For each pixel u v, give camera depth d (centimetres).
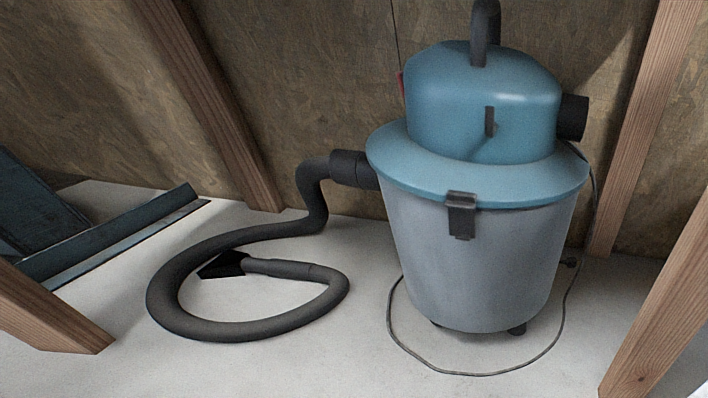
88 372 59.7
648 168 90.2
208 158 93.5
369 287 83.9
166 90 81.8
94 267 76.3
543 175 49.4
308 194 71.9
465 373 68.8
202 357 64.3
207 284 77.5
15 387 56.7
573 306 89.4
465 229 46.8
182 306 72.2
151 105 84.4
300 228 89.8
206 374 62.0
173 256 82.4
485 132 40.9
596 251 106.3
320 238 95.3
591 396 69.8
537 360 74.7
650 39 67.5
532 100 44.7
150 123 87.5
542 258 59.5
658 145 85.8
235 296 76.0
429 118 45.3
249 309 73.9
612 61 73.5
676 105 79.1
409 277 63.9
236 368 63.6
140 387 58.9
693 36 69.9
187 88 77.8
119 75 80.2
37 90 83.7
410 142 50.1
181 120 86.6
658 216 100.6
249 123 86.2
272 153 91.6
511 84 43.2
